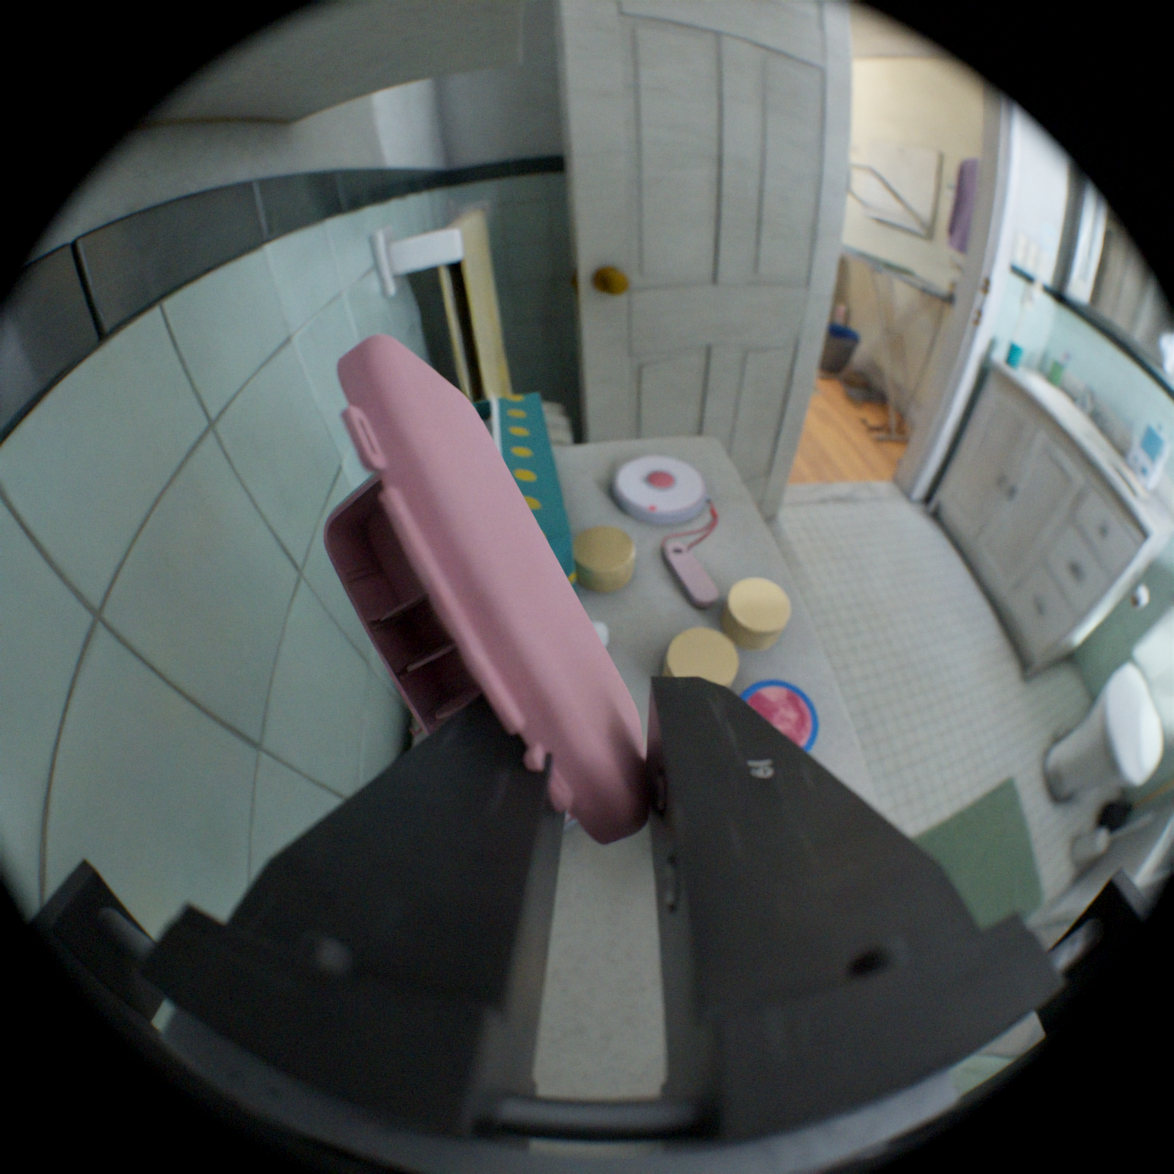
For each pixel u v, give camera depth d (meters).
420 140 0.460
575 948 0.236
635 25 0.319
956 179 0.925
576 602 0.119
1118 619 0.865
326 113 0.178
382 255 0.347
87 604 0.083
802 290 0.920
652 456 0.506
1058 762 0.836
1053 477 0.902
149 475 0.115
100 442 0.085
